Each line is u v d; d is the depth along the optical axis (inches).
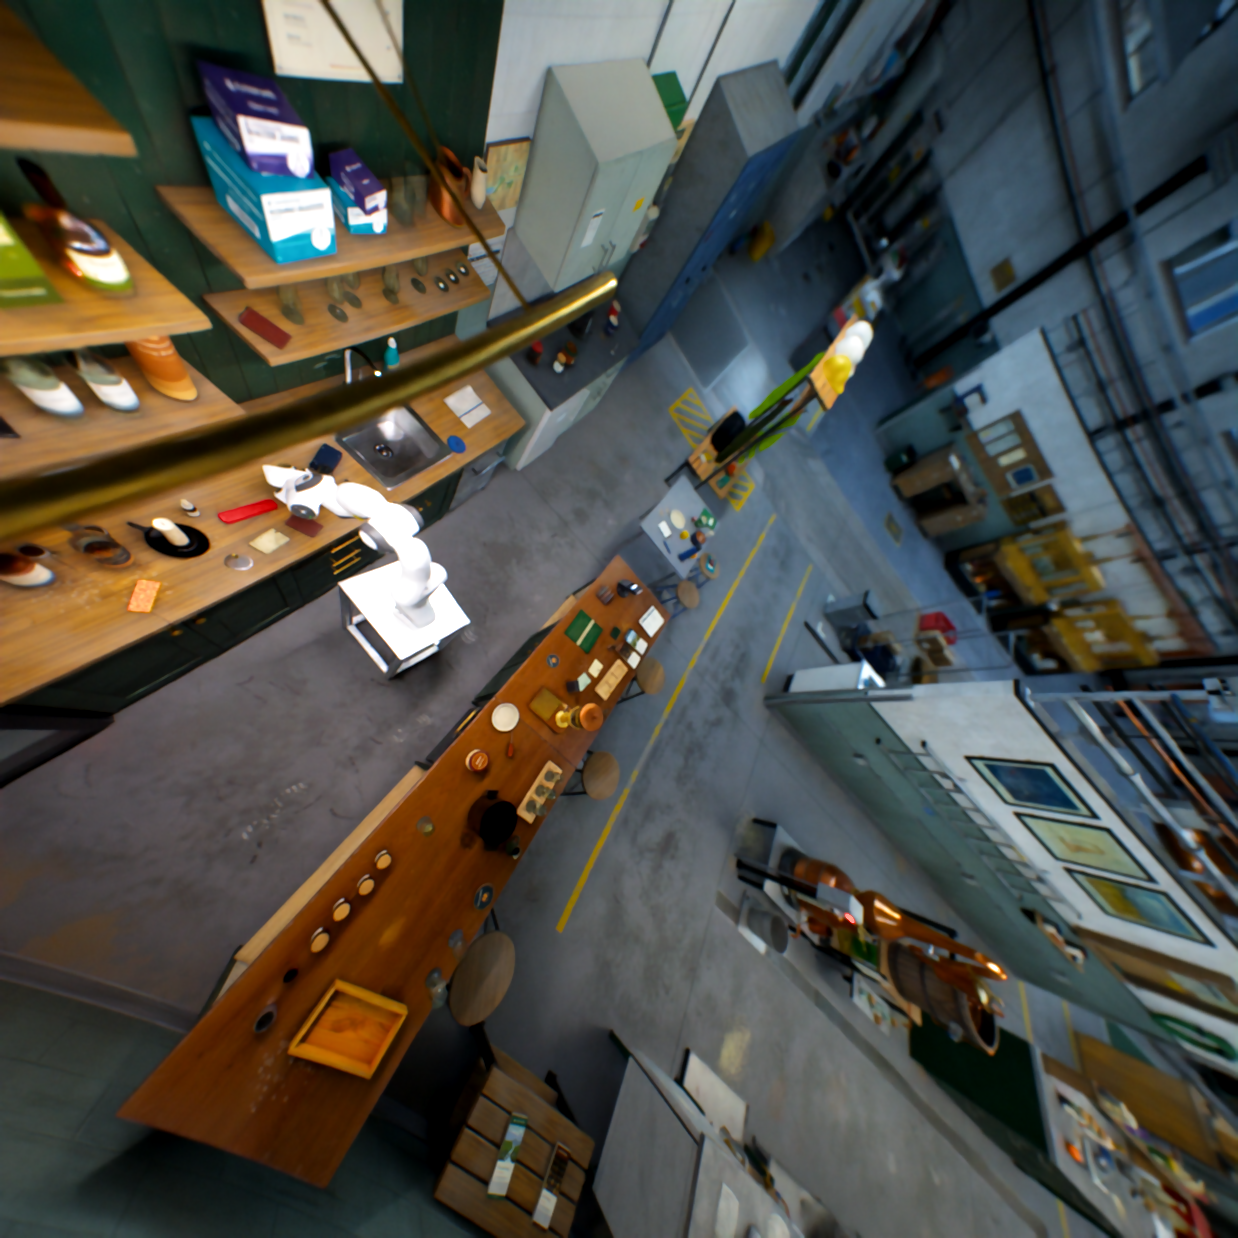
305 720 95.45
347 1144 61.87
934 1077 184.05
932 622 225.18
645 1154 98.58
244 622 83.88
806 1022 161.49
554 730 88.17
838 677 187.40
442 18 58.17
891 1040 184.85
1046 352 291.10
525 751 84.05
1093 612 372.55
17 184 44.26
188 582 64.29
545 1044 110.16
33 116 35.87
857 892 142.93
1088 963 207.58
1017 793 154.53
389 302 71.67
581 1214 109.10
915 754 162.41
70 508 22.93
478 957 81.90
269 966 60.07
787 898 152.71
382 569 77.75
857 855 205.68
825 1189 149.61
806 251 334.51
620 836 133.70
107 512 24.10
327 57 51.55
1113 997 216.40
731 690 183.51
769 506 239.59
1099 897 172.51
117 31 42.31
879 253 388.36
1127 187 345.20
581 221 83.84
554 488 150.57
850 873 198.99
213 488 68.38
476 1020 80.22
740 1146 134.15
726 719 176.94
